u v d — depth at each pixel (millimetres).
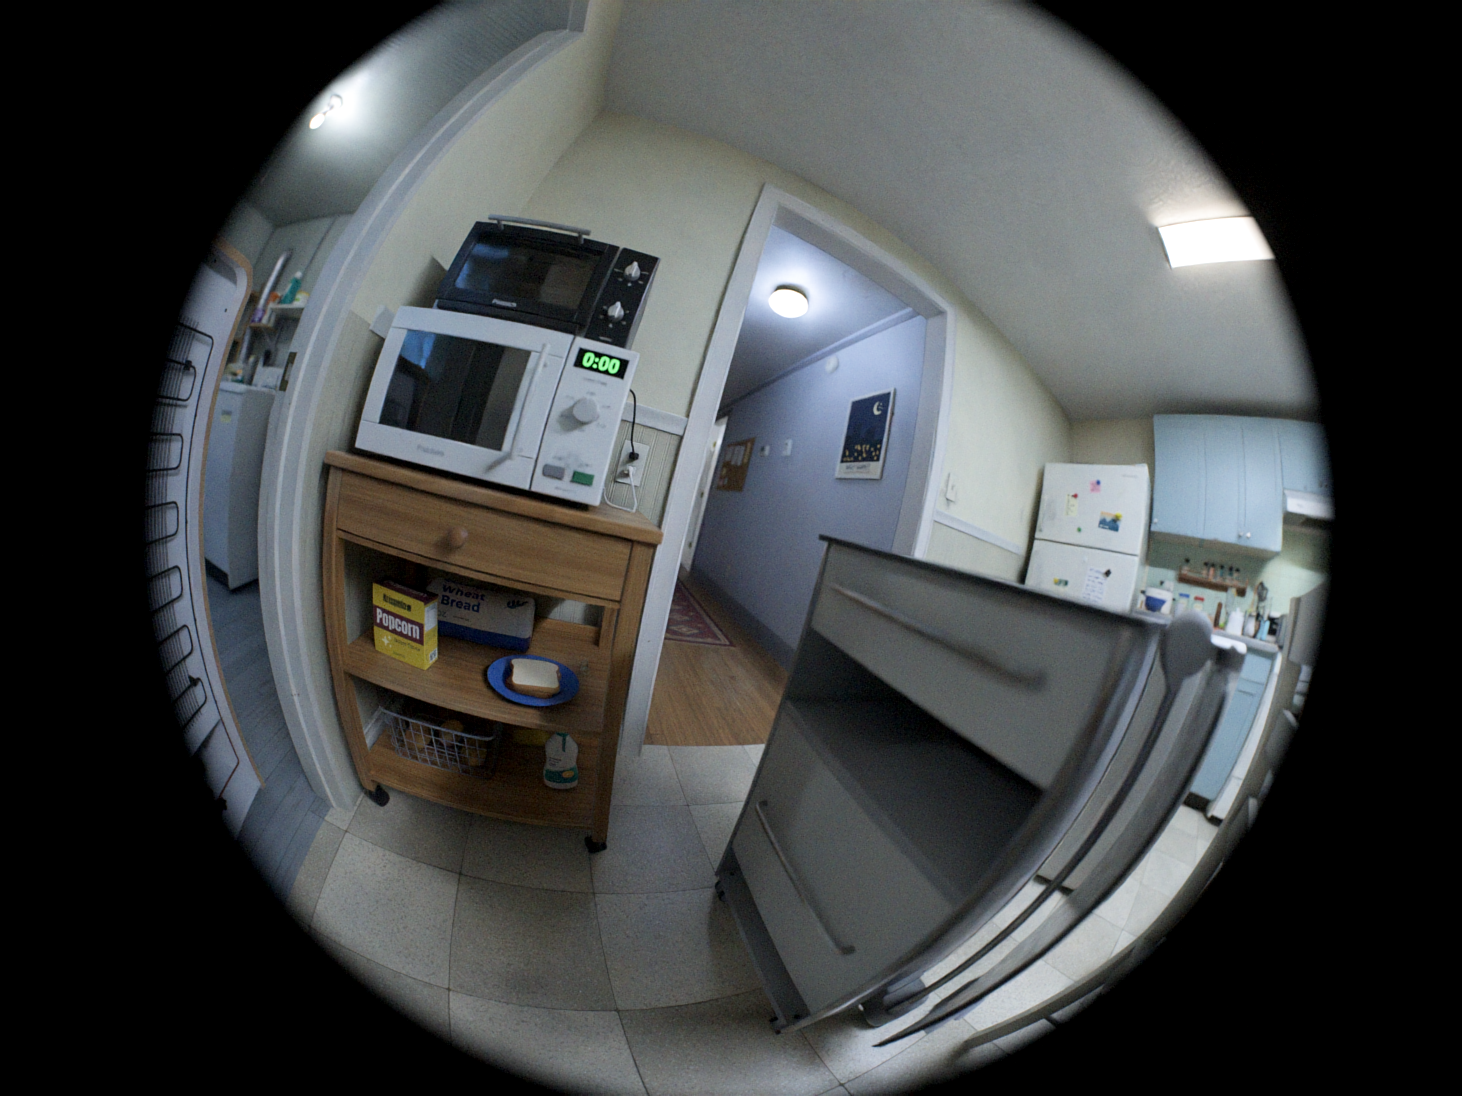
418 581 721
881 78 454
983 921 238
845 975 179
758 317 2355
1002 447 1590
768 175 979
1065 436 1987
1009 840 210
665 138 820
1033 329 1385
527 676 598
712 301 981
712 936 418
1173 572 1131
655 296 919
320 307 236
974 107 421
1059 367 1557
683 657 1988
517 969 195
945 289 1349
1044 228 754
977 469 1507
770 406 3325
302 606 301
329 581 348
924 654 316
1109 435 1713
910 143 689
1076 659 169
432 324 399
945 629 300
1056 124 298
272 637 245
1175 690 130
